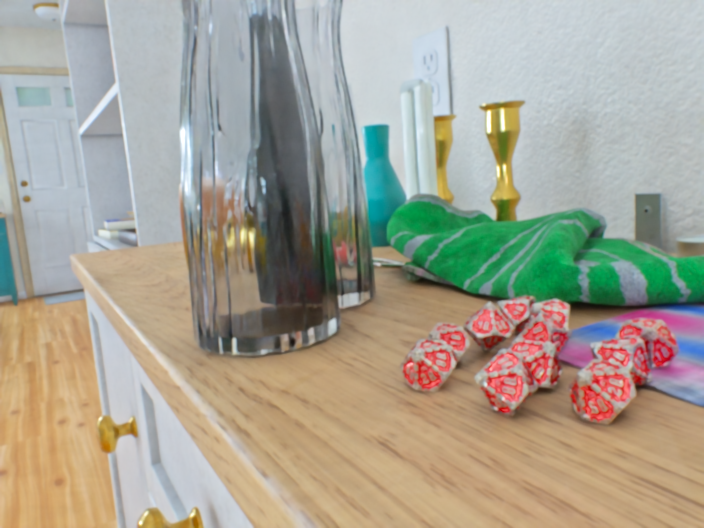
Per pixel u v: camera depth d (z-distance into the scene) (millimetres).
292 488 159
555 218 392
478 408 202
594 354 213
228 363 275
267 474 169
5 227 4945
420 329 308
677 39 469
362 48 875
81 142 1800
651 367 221
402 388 226
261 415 211
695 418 183
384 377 240
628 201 525
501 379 190
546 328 234
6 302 5257
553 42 573
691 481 149
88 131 1707
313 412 210
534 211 623
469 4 666
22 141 5253
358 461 171
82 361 3187
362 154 917
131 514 766
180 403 259
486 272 383
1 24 5064
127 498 787
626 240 372
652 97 493
